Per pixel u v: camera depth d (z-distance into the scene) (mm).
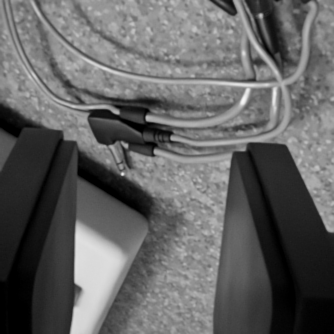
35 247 65
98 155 292
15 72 284
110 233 278
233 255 86
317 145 238
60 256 80
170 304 336
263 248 68
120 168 283
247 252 76
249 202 77
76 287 296
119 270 282
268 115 240
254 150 89
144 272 329
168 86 252
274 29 203
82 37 256
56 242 75
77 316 314
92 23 250
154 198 293
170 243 307
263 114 240
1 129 296
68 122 288
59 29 259
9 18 249
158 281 328
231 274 87
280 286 62
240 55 230
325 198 251
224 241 96
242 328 76
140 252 321
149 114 252
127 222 284
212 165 266
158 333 356
